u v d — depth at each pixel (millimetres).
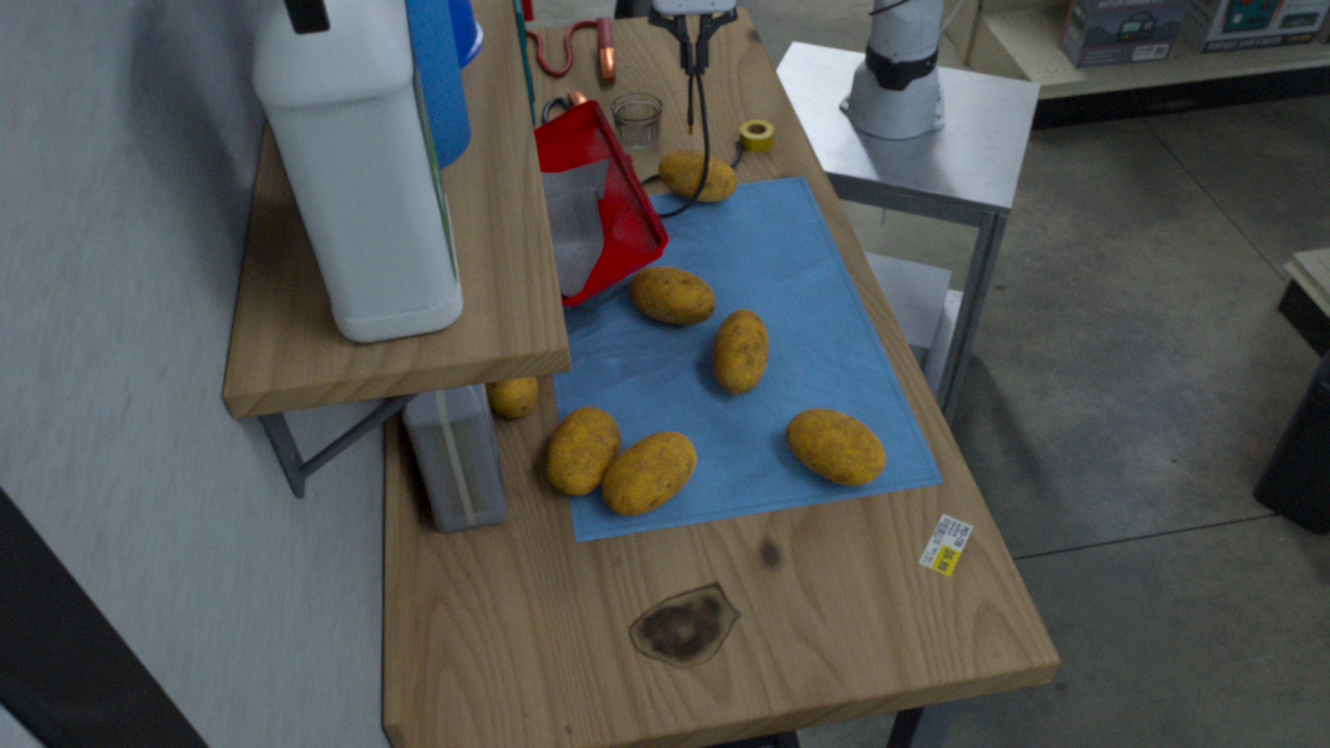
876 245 2616
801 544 986
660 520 1006
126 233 420
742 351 1075
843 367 1142
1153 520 2031
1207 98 2974
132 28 461
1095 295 2476
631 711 874
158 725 281
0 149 328
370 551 823
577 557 980
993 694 1790
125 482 385
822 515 1008
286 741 535
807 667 899
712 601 945
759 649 912
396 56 429
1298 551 1977
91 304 378
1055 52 2924
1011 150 1756
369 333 520
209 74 569
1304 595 1912
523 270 567
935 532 992
